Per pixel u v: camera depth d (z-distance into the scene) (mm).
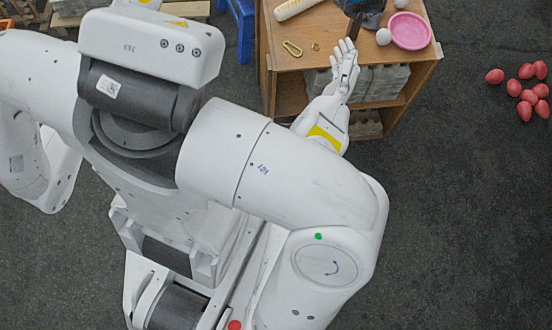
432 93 1857
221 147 431
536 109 1807
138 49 396
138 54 398
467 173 1755
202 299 1211
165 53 393
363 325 1585
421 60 1203
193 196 484
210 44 407
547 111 1784
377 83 1358
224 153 430
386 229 1688
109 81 417
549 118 1834
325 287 481
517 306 1599
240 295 1250
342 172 440
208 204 489
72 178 778
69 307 1589
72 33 1932
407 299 1612
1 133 546
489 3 2009
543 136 1808
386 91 1418
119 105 423
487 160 1772
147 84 415
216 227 706
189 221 646
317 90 1362
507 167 1764
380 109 1781
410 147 1785
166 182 510
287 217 440
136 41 394
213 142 432
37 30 1940
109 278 1624
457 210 1711
